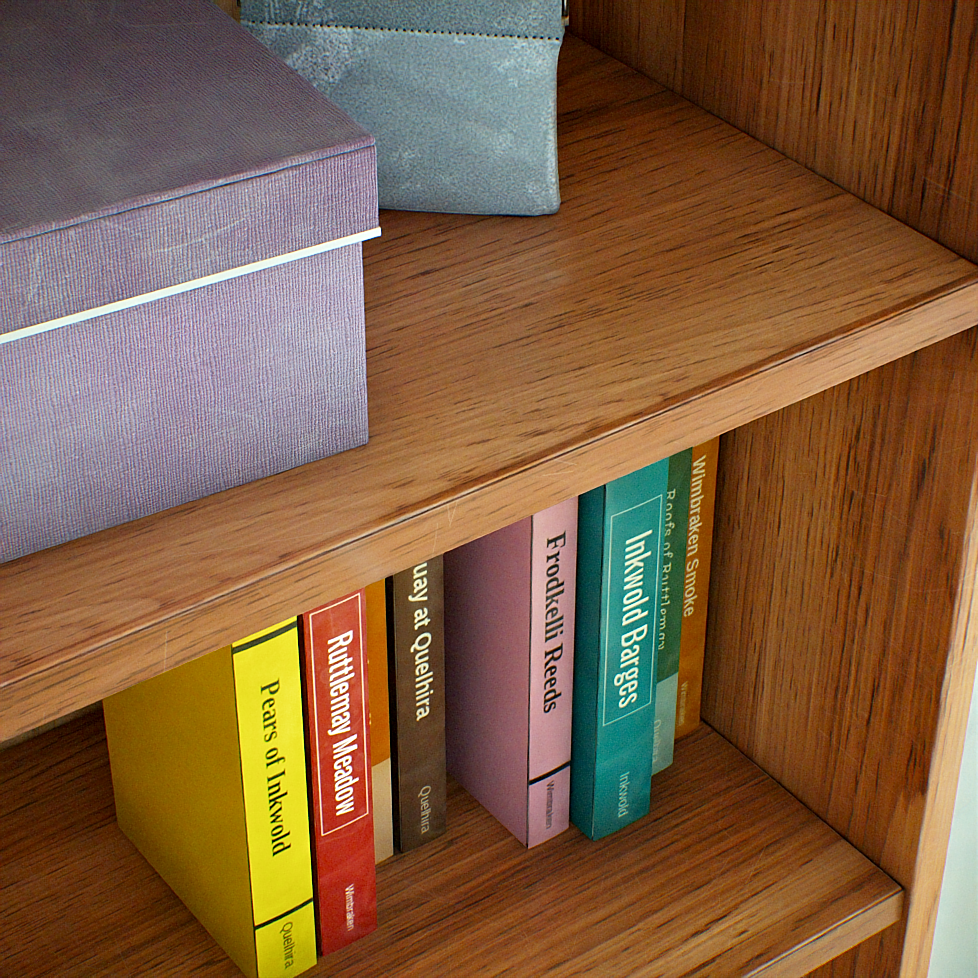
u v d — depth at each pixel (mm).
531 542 862
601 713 914
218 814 856
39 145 624
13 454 624
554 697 910
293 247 633
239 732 810
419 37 765
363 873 891
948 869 1611
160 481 654
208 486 664
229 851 860
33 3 698
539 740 918
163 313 626
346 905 894
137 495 653
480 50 764
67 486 639
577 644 907
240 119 636
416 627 885
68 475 637
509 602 890
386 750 912
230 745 822
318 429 675
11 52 670
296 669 812
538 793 934
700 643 981
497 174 785
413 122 776
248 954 882
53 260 596
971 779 1569
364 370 673
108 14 691
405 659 890
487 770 954
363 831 879
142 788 917
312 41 769
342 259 648
